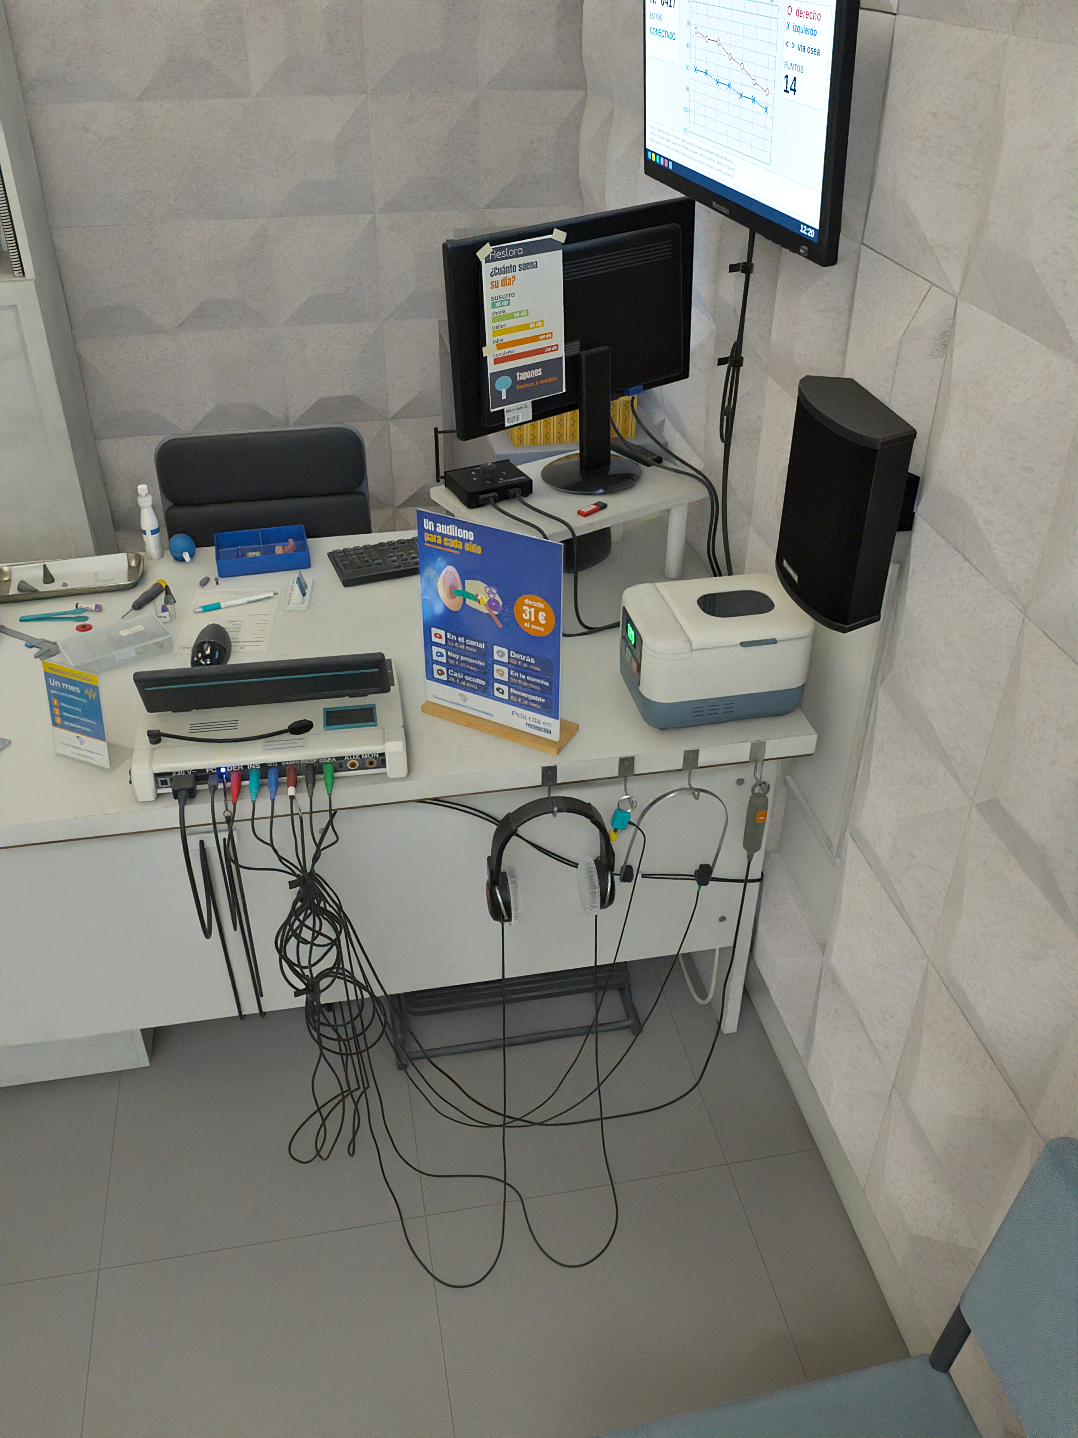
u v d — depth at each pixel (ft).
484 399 5.888
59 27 7.829
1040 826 3.773
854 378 4.738
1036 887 4.039
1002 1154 4.404
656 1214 6.109
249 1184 6.244
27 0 7.742
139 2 7.884
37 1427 5.226
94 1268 5.849
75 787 5.126
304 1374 5.430
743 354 6.221
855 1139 5.729
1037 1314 3.274
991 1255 3.475
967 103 3.865
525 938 6.261
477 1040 7.045
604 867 5.525
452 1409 5.306
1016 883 4.129
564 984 6.785
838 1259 5.903
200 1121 6.566
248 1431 5.222
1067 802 3.642
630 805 5.332
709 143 5.170
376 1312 5.675
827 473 4.369
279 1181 6.260
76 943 5.702
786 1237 6.002
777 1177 6.288
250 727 5.200
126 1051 6.655
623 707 5.646
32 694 5.725
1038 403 3.649
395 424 9.935
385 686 5.295
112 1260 5.885
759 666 5.312
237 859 5.197
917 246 4.274
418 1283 5.797
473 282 5.613
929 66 4.046
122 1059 6.685
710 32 4.923
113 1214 6.093
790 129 4.513
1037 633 3.873
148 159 8.471
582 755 5.329
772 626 5.273
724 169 5.098
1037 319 3.643
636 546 7.051
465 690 5.444
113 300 8.866
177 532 6.976
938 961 4.659
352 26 8.227
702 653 5.208
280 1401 5.330
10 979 5.752
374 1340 5.563
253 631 6.216
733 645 5.231
